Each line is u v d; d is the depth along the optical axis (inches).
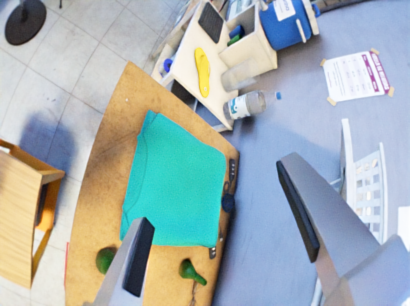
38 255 14.11
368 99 13.62
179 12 61.19
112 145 14.14
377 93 12.33
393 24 8.27
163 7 54.91
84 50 34.53
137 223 2.74
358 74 15.21
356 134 14.69
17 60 19.03
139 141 15.62
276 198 21.97
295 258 16.83
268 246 20.33
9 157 8.91
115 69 42.19
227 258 24.56
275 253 19.17
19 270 7.94
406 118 8.05
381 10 10.06
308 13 18.35
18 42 17.71
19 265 8.12
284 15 21.12
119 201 14.34
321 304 10.28
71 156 33.11
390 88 10.37
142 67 48.95
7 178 8.58
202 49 27.07
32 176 11.26
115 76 42.29
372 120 12.85
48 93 27.82
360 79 14.88
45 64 26.17
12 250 7.80
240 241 24.00
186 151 18.72
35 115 25.35
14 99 20.02
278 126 25.41
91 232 12.00
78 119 34.61
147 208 15.80
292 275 16.21
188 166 19.61
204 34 28.67
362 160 9.38
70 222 31.48
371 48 13.07
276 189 22.43
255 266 20.58
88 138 36.71
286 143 23.37
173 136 17.43
